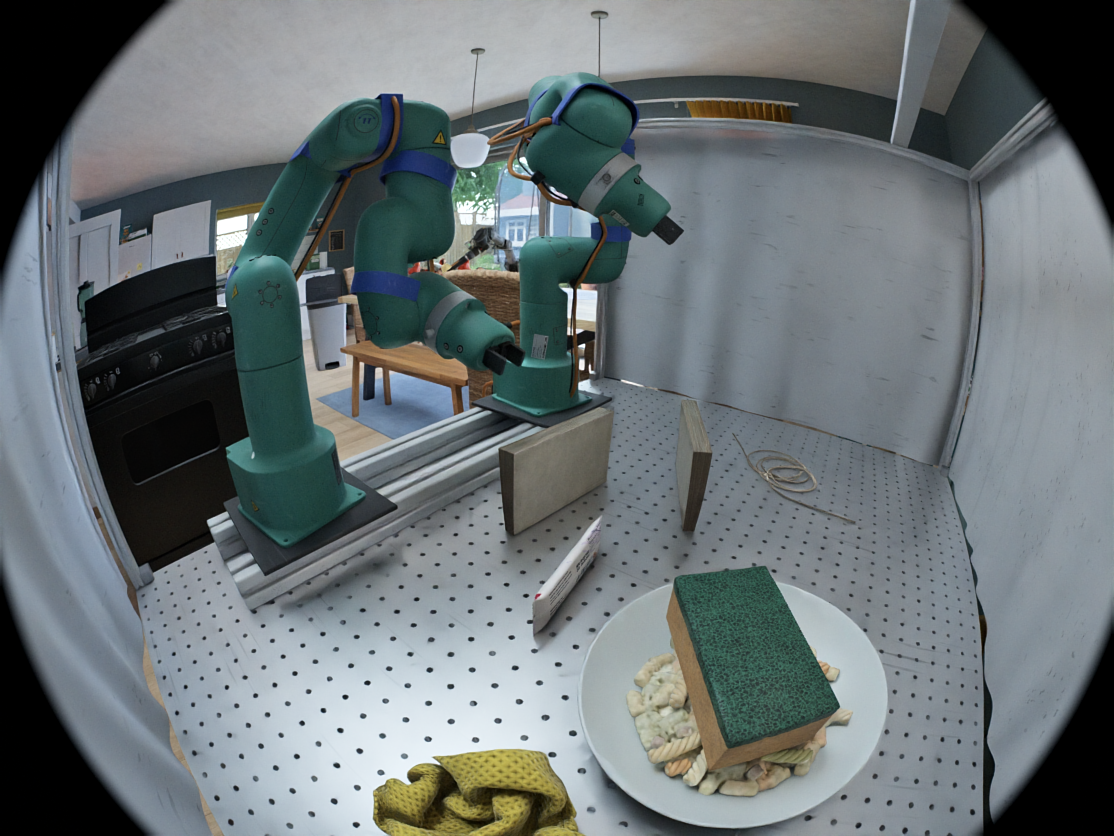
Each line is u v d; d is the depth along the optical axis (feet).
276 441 1.252
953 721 0.607
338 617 1.184
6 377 0.261
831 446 2.469
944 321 1.914
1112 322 0.331
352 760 0.726
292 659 0.982
